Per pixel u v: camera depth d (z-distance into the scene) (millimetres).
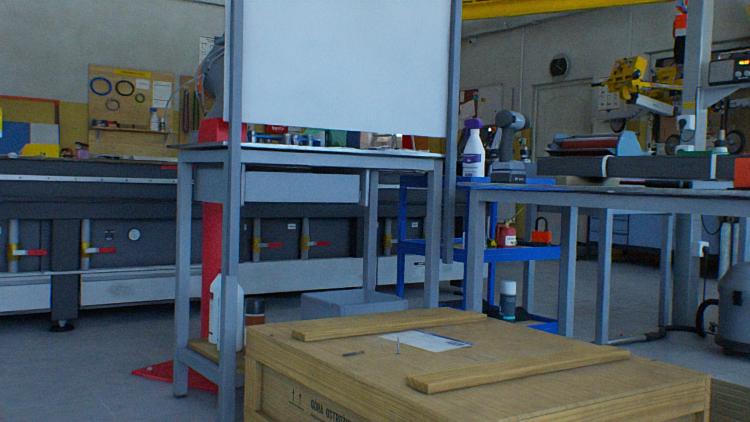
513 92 9414
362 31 2396
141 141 8168
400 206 3100
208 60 2868
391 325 1961
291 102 2262
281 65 2236
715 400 1921
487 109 9812
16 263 3473
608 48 8198
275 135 9116
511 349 1801
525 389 1457
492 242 3124
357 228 4523
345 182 2499
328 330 1863
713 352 3570
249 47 2173
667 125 11362
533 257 2939
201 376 2813
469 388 1451
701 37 4055
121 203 3684
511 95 9453
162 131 8095
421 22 2531
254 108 2192
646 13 7797
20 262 3529
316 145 2461
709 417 1803
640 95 6446
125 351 3232
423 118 2558
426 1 2538
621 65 6430
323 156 2373
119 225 3780
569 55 8659
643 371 1633
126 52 8043
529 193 2198
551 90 9007
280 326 1991
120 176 3675
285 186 2370
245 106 2175
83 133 7835
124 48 8029
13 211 3412
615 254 7635
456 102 2604
